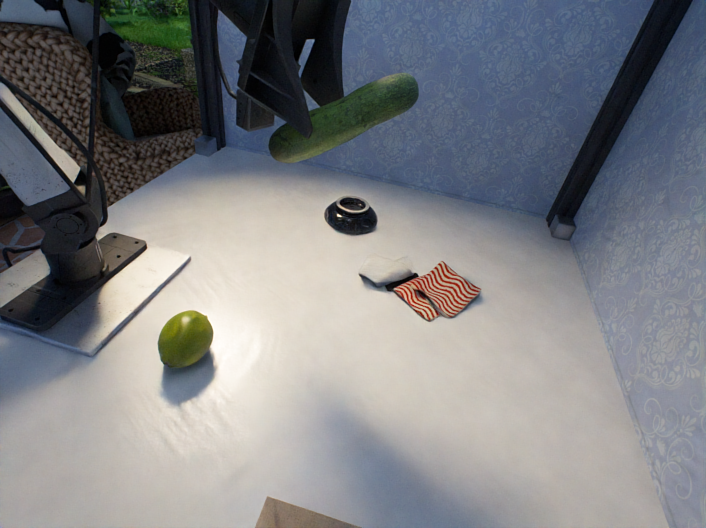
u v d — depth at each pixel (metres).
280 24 0.335
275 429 0.428
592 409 0.496
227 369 0.481
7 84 0.367
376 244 0.734
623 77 0.677
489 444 0.443
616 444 0.461
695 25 0.574
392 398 0.476
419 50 0.768
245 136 0.977
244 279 0.615
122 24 6.591
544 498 0.403
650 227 0.556
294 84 0.363
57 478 0.366
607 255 0.655
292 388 0.471
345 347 0.530
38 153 0.430
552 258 0.765
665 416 0.437
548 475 0.422
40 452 0.382
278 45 0.343
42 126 1.410
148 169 1.631
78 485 0.364
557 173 0.830
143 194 0.779
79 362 0.465
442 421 0.459
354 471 0.402
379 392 0.480
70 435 0.398
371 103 0.370
